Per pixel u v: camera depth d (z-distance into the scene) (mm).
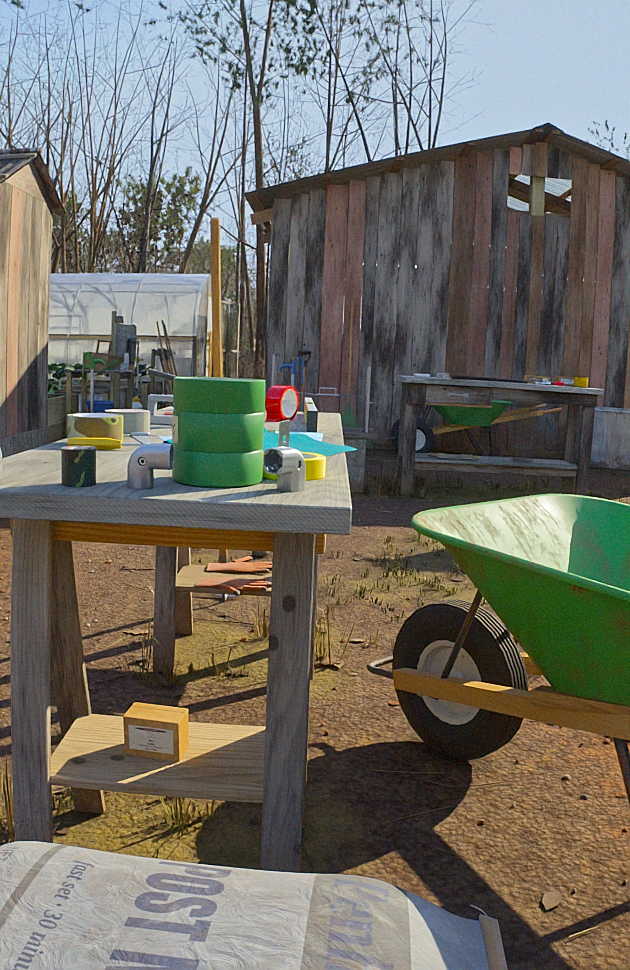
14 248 4509
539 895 1298
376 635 2605
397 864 1397
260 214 7901
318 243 7891
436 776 1736
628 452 7537
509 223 7836
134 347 9196
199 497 967
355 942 674
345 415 8031
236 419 1029
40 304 5044
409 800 1630
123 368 9056
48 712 1181
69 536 1210
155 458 998
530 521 1702
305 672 1176
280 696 1175
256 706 2071
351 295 7986
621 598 1106
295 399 2176
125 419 1655
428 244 7884
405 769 1765
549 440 8242
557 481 6536
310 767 1759
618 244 7858
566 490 5856
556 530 1732
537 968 1109
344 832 1501
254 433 1055
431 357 8095
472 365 8106
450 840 1479
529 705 1429
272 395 2116
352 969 636
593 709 1279
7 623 2564
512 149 7693
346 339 8068
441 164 7731
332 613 2885
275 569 1179
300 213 7834
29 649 1174
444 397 5356
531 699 1384
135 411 1738
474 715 1746
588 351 8069
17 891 708
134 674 2226
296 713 1174
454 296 7980
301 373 7368
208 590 2262
